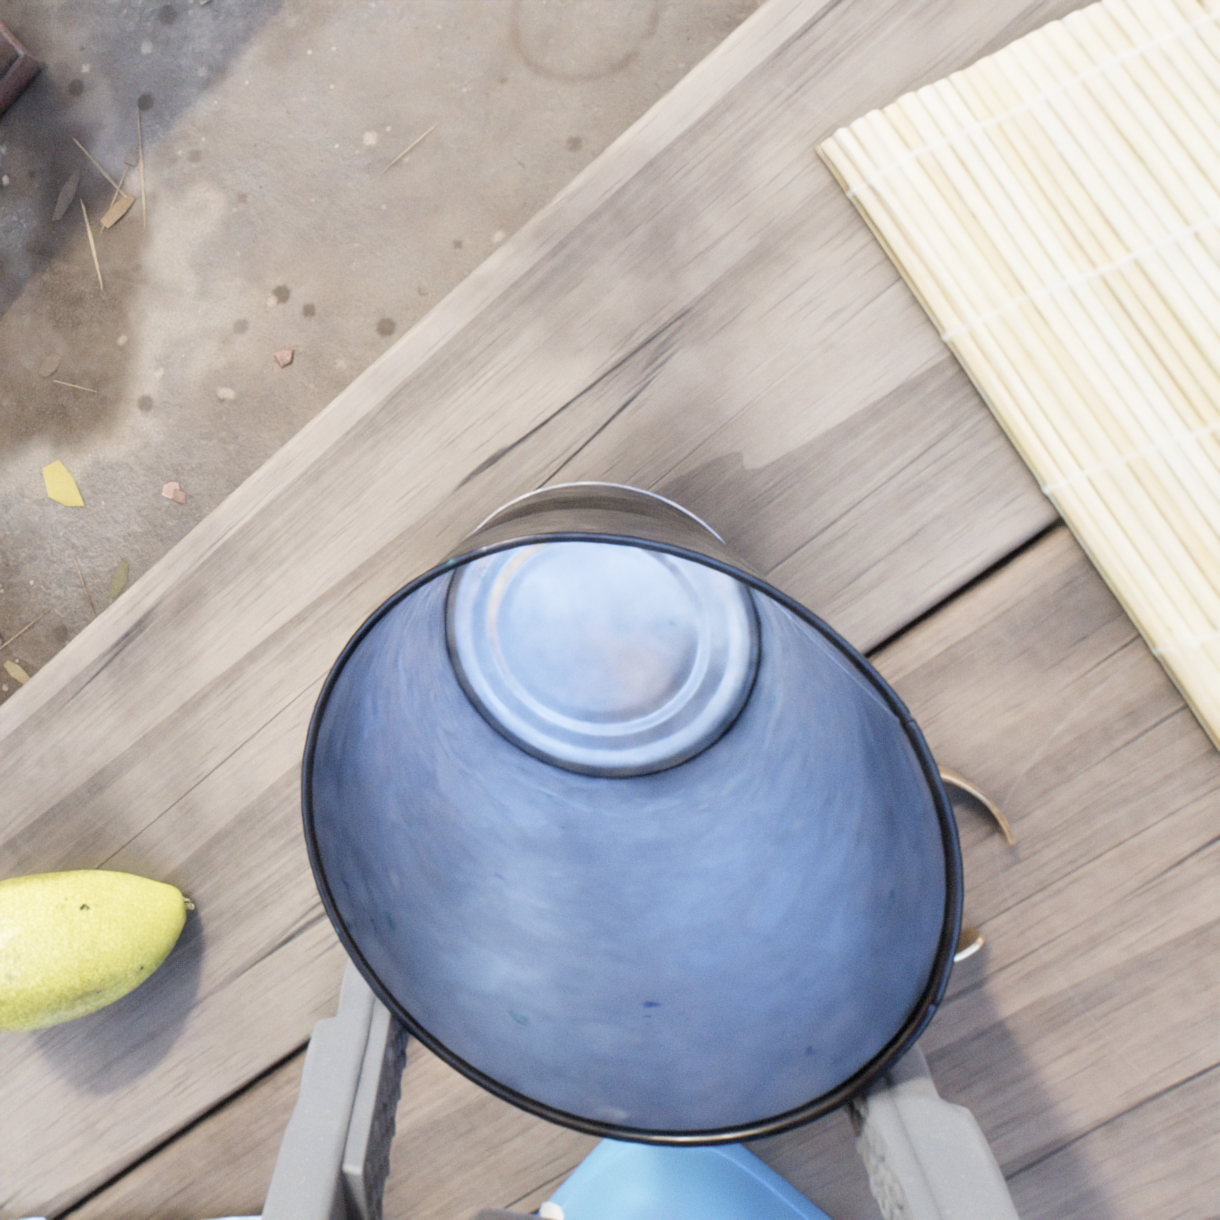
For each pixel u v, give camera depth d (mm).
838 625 335
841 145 329
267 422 1442
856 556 333
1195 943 300
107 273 1542
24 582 1586
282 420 1434
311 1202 158
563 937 244
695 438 352
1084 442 305
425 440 386
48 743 445
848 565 334
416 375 388
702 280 352
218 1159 412
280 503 408
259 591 410
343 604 397
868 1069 164
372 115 1394
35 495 1582
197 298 1486
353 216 1402
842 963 190
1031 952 314
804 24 342
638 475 358
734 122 349
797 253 341
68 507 1560
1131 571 301
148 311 1515
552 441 369
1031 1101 313
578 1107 183
